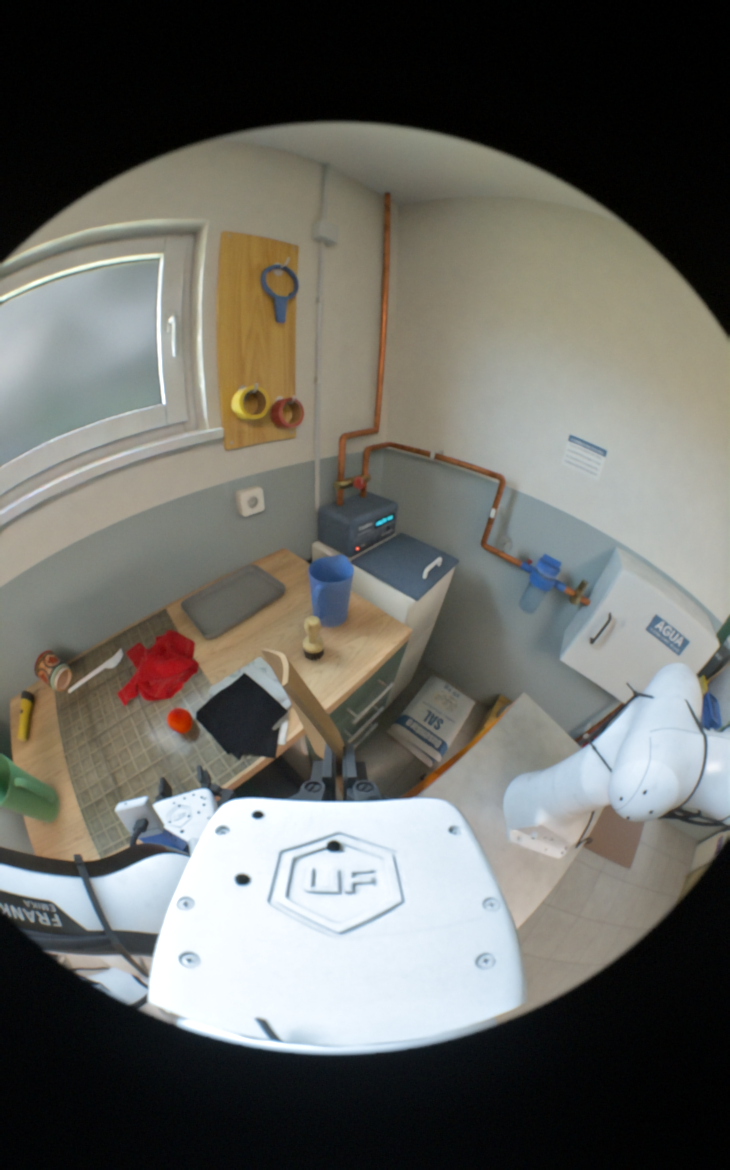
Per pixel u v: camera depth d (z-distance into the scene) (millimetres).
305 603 828
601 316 287
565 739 445
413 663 1329
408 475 1204
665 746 100
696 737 74
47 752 352
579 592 762
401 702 1484
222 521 823
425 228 418
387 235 465
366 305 698
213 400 598
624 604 561
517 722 501
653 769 96
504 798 371
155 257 247
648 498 491
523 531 927
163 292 340
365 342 807
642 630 523
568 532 786
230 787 427
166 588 776
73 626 567
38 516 391
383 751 1257
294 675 172
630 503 555
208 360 519
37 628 470
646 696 181
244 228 278
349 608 818
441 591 1040
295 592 866
